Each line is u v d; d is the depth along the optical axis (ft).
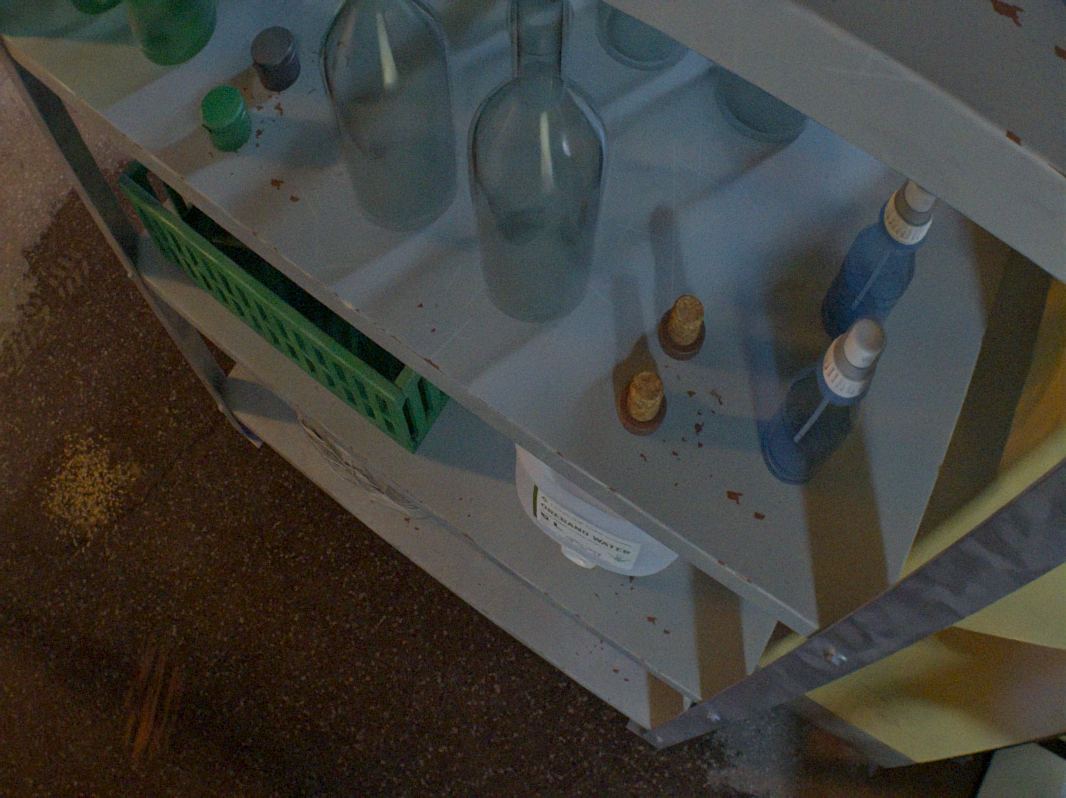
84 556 4.431
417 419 2.858
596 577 2.838
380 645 4.281
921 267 1.901
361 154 2.033
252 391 4.448
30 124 5.698
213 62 2.160
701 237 1.936
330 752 4.039
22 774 3.868
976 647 2.341
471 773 4.006
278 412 4.400
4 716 4.000
